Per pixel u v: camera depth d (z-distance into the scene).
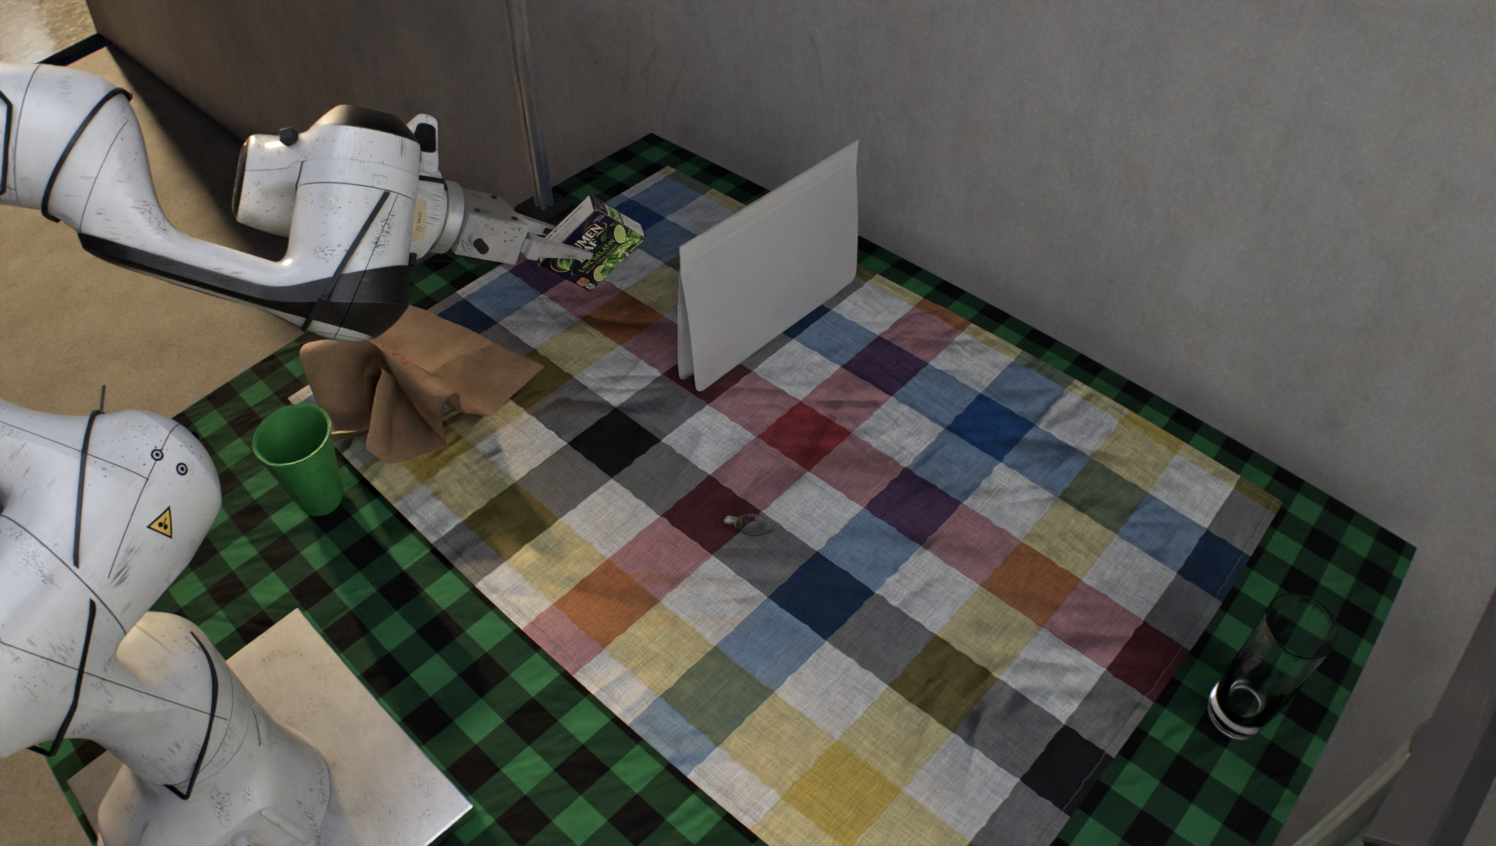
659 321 1.237
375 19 2.068
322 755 0.831
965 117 1.172
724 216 1.385
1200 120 0.957
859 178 1.355
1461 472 0.933
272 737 0.740
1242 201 0.972
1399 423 0.964
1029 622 0.935
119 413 0.592
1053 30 1.021
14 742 0.497
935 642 0.924
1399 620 1.086
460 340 1.220
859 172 1.349
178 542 0.583
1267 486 1.040
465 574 0.985
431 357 1.200
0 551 0.506
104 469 0.553
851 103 1.288
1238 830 0.779
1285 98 0.876
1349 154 0.858
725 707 0.884
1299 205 0.927
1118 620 0.932
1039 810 0.805
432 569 0.991
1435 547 1.001
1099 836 0.786
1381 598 0.932
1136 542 0.995
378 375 1.102
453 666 0.915
